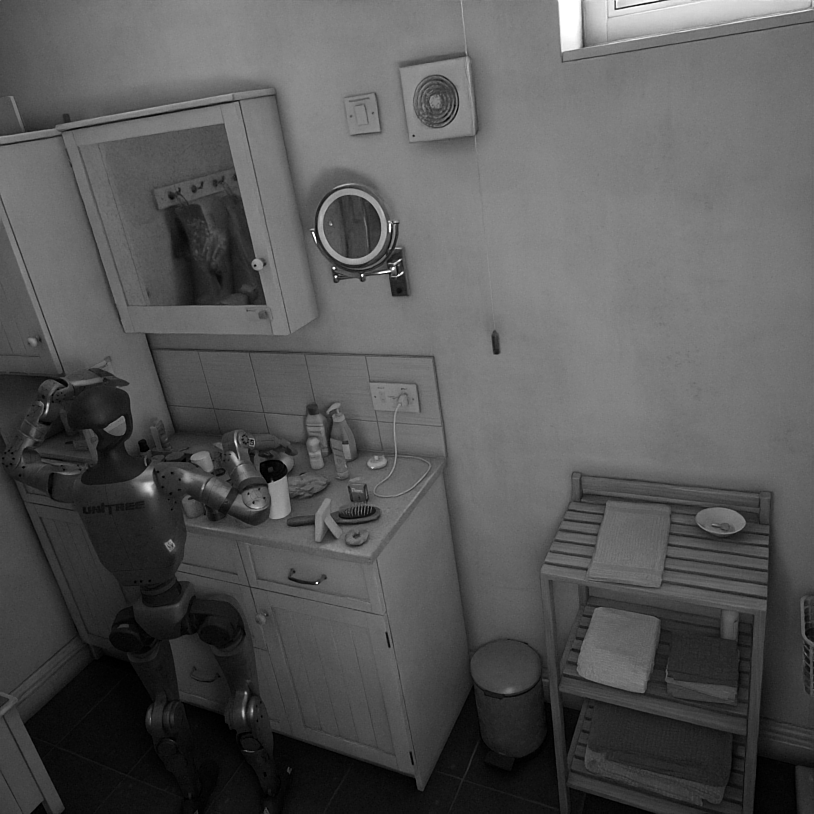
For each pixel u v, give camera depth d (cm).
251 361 218.5
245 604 197.8
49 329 201.4
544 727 207.7
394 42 159.7
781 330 149.8
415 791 202.4
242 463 165.0
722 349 156.7
